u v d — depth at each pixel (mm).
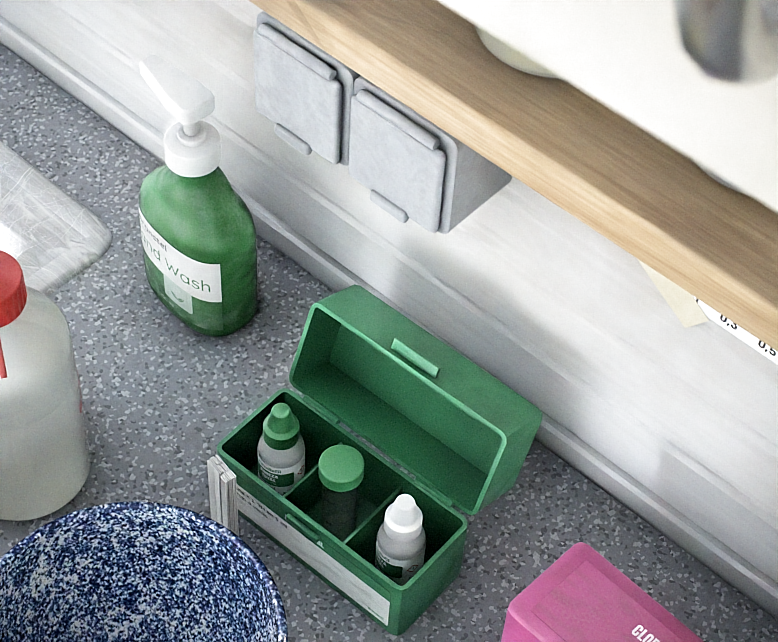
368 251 960
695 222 567
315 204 971
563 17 275
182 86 880
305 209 982
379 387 911
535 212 828
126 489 915
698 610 881
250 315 982
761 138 259
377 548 855
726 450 829
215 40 944
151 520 810
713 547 888
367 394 912
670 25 259
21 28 1106
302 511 899
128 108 1076
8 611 793
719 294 559
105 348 975
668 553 903
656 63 266
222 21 928
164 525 811
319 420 896
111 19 1014
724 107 261
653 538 908
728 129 263
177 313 982
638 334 825
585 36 274
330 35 631
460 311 928
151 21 983
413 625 869
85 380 960
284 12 644
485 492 844
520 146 589
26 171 1057
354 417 892
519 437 839
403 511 825
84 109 1100
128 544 819
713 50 200
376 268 964
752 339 764
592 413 894
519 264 862
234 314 968
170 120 1035
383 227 934
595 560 800
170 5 957
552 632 775
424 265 926
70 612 822
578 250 820
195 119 875
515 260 862
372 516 864
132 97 1053
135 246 1026
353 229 957
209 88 980
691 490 870
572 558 800
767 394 782
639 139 591
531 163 590
